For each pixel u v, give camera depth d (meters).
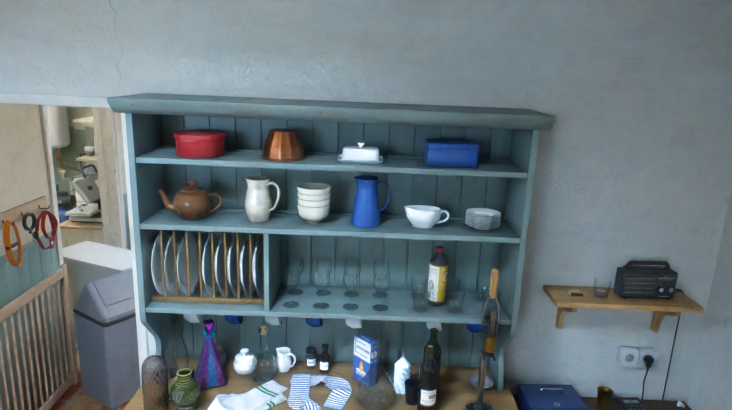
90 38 2.215
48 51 2.226
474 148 2.053
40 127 3.490
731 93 2.280
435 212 2.141
